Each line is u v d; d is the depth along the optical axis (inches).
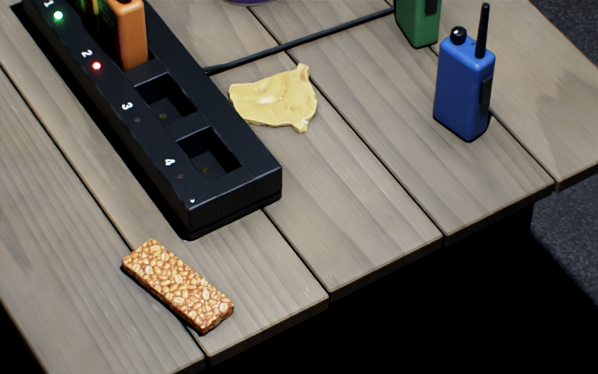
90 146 72.06
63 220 69.47
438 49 75.88
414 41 75.46
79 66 72.41
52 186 70.63
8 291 67.15
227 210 68.69
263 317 66.42
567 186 71.67
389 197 70.36
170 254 67.67
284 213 69.78
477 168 71.41
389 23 76.92
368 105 73.68
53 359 65.10
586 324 102.25
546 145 72.25
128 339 65.71
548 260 105.33
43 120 73.00
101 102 71.71
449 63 70.01
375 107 73.60
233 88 73.90
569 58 75.56
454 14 77.31
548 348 101.11
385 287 97.50
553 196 108.64
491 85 70.24
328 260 68.24
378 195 70.43
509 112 73.46
